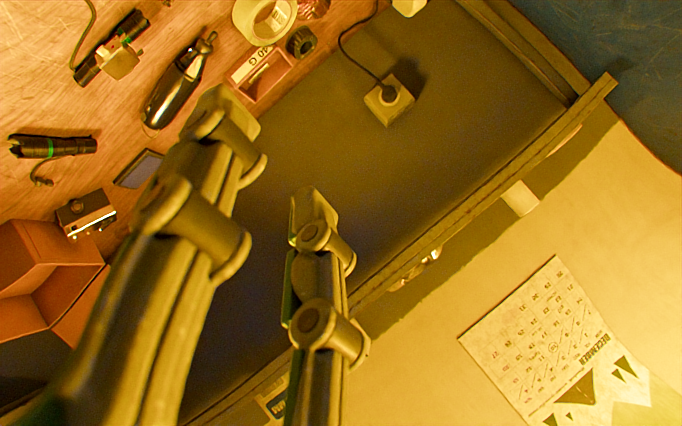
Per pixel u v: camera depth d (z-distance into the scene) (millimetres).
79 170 624
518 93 850
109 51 428
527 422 756
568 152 816
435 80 885
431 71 889
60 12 392
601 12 641
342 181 894
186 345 64
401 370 823
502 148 842
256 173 104
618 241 772
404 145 879
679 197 758
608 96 779
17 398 979
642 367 730
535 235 809
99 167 665
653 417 721
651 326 737
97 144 580
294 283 116
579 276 781
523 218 817
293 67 853
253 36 617
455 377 802
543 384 763
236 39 658
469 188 844
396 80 851
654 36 609
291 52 774
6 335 700
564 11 712
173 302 61
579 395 743
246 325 892
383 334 838
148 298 58
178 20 531
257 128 130
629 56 656
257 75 768
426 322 826
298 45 750
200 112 100
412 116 884
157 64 576
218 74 703
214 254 74
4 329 705
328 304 102
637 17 607
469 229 834
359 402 829
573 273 785
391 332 835
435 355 815
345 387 96
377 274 669
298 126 929
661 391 723
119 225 879
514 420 765
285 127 934
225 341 896
